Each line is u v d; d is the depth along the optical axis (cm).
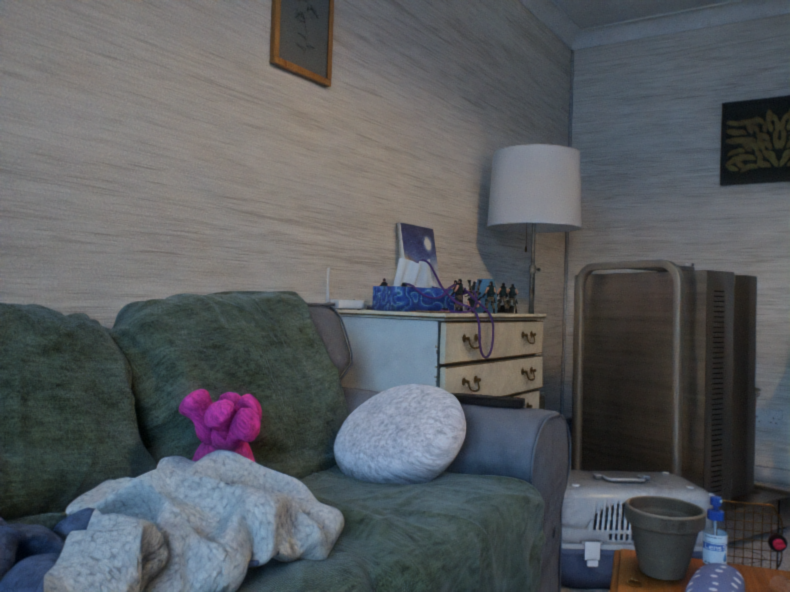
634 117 390.3
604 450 278.8
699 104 372.3
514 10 342.6
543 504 146.3
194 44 180.0
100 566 73.2
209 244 185.7
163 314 139.1
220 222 188.7
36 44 145.7
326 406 161.9
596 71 402.3
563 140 402.8
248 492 94.6
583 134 405.6
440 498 134.6
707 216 369.1
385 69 251.8
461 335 205.5
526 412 159.3
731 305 252.5
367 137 243.7
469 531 119.9
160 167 172.2
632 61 391.5
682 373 246.7
